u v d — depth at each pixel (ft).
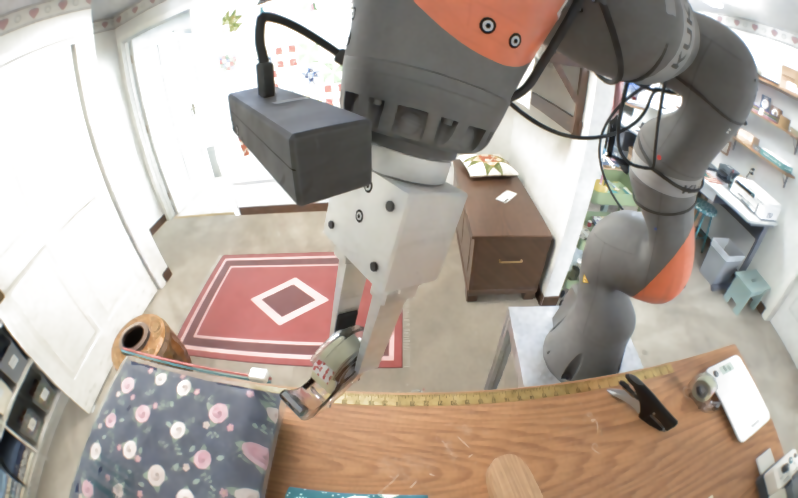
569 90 3.937
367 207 0.638
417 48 0.418
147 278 6.262
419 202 0.567
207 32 5.897
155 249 6.571
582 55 0.729
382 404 1.822
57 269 3.446
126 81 6.282
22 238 2.535
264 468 1.319
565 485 1.332
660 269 1.548
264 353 5.445
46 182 3.037
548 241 5.544
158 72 7.513
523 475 1.316
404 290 0.688
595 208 9.466
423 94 0.456
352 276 0.844
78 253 4.029
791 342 3.967
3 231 2.045
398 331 5.907
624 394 1.684
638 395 1.542
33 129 2.444
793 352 3.818
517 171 7.722
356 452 1.573
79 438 3.167
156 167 8.521
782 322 4.439
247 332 5.820
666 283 1.569
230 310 6.271
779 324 4.548
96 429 1.065
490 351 5.503
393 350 5.567
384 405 1.816
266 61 0.427
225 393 1.444
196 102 10.614
